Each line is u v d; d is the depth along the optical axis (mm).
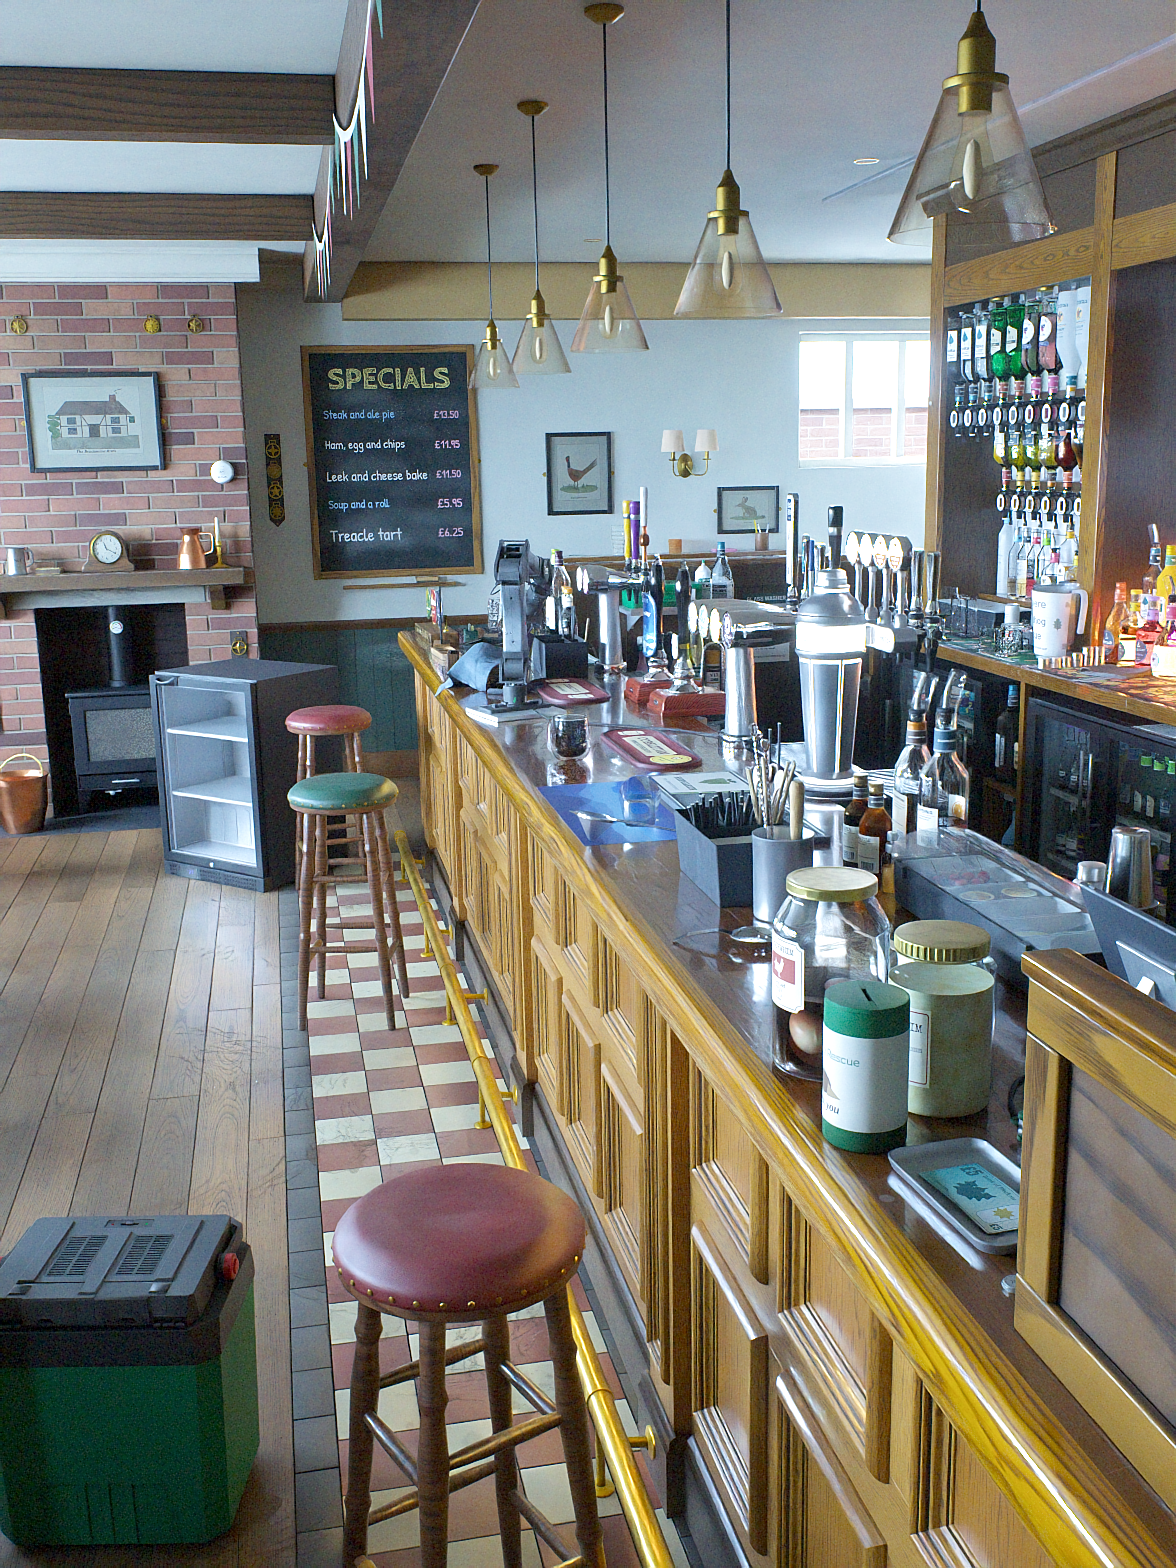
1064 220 5021
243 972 5220
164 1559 2434
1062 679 4672
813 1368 1794
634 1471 2325
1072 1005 1081
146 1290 2358
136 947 5513
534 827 3041
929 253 7810
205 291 7184
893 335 8529
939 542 6130
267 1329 3072
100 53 3671
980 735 5296
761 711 6567
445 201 5905
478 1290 1843
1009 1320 1228
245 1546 2459
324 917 4858
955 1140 1519
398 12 2728
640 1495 2269
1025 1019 1871
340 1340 3028
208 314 7208
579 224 6570
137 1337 2346
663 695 4089
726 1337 2284
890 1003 1503
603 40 3404
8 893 6245
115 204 5554
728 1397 2294
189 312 7190
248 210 5649
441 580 8188
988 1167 1483
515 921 3833
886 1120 1514
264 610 8032
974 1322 1227
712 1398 2361
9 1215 3572
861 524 8605
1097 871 2430
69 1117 4090
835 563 3452
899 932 1611
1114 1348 1085
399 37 2890
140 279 7100
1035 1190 1164
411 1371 2111
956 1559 1457
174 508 7359
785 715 6593
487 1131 3951
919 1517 1504
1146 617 4935
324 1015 4800
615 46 3706
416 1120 4025
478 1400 2827
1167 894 4219
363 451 7958
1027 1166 1175
